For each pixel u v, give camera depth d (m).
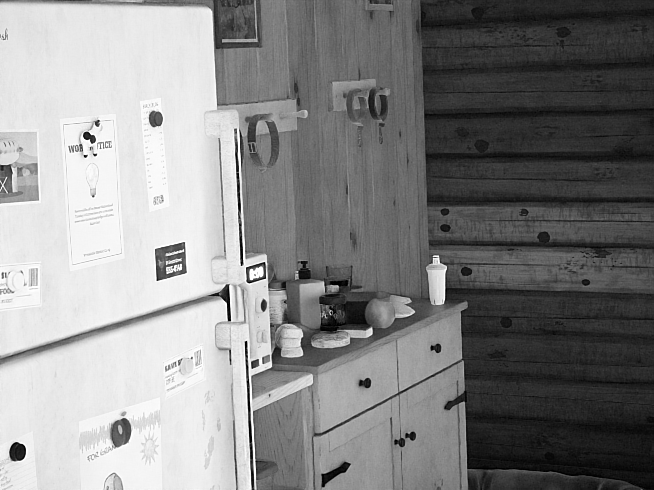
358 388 3.883
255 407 3.305
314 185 4.625
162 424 2.429
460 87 5.311
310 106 4.593
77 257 2.216
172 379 2.453
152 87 2.388
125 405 2.334
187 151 2.483
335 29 4.737
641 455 5.193
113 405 2.306
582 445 5.278
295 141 4.510
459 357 4.504
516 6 5.188
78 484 2.228
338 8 4.754
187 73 2.480
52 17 2.156
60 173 2.178
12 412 2.089
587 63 5.119
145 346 2.381
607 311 5.182
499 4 5.214
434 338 4.330
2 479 2.071
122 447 2.328
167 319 2.445
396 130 5.165
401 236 5.216
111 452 2.302
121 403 2.325
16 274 2.073
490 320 5.370
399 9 5.172
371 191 4.992
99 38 2.259
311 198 4.608
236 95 4.195
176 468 2.468
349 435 3.837
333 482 3.772
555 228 5.223
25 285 2.110
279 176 4.425
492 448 5.428
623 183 5.100
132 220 2.344
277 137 4.258
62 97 2.180
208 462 2.558
